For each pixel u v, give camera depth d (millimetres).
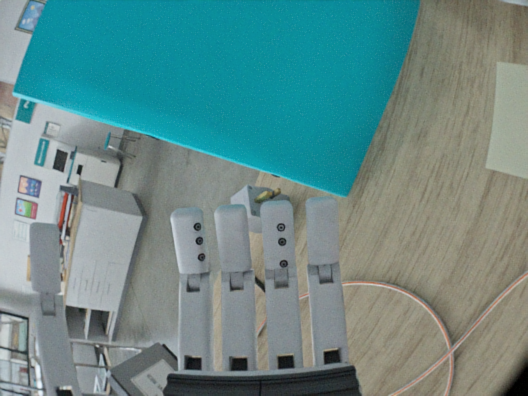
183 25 188
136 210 3653
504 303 156
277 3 209
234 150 240
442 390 169
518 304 144
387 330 240
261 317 382
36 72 155
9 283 5172
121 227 3442
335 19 236
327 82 259
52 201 5335
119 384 321
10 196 4834
